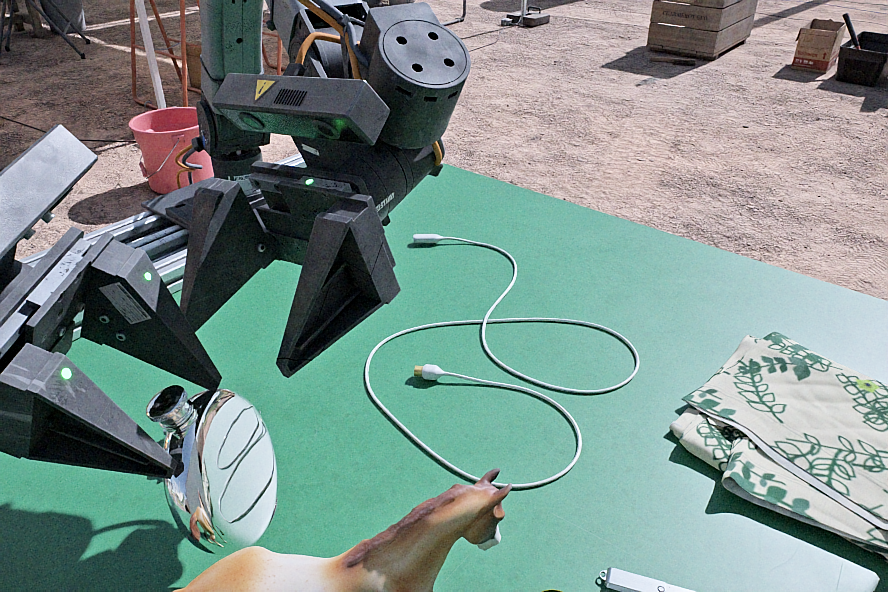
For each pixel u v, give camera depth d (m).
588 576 0.505
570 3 5.902
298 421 0.640
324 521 0.546
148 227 0.911
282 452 0.608
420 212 0.996
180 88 3.920
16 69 4.265
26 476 0.585
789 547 0.525
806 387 0.647
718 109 3.593
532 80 4.026
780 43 4.748
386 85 0.437
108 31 5.101
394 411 0.651
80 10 5.055
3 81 4.053
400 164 0.493
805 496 0.547
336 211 0.419
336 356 0.720
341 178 0.440
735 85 3.941
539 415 0.646
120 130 3.358
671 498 0.564
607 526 0.541
